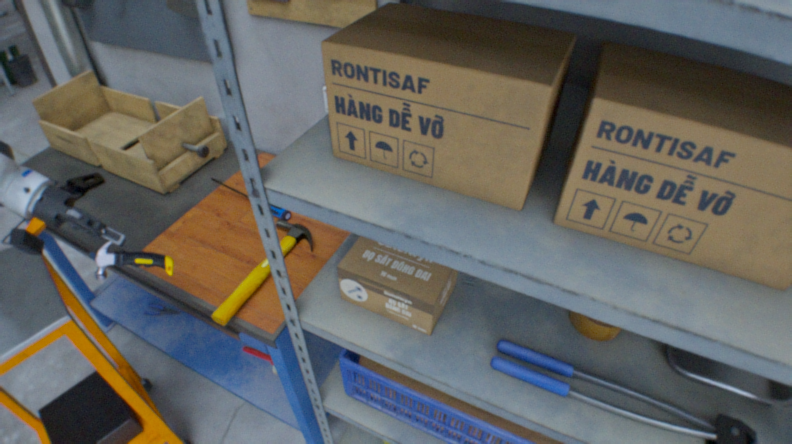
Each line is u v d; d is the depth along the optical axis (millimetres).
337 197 603
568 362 779
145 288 1096
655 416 699
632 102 438
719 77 499
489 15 895
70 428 1259
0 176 683
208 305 989
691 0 269
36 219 757
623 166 474
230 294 1012
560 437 696
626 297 477
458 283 914
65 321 927
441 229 557
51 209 752
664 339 466
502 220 570
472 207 589
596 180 499
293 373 1130
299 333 885
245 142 573
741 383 734
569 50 543
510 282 520
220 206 1244
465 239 544
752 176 417
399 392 968
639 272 504
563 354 792
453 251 530
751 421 681
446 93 520
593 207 523
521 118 498
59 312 930
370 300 835
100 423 1279
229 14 1194
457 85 507
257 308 984
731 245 474
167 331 1693
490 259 519
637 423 692
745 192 430
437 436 1035
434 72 510
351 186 622
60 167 1397
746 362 432
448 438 1030
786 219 426
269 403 1488
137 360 1798
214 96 1443
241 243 1135
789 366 408
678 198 469
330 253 1111
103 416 1297
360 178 636
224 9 1190
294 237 1119
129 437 1328
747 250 469
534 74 482
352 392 1096
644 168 465
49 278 1004
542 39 566
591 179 501
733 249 476
